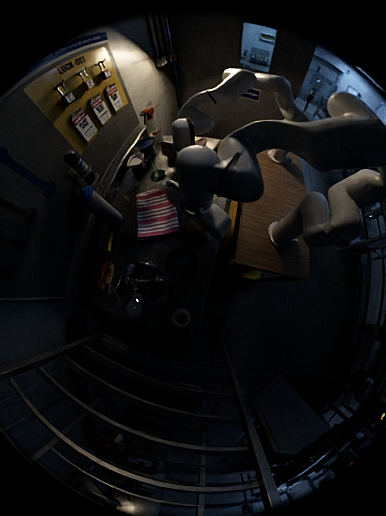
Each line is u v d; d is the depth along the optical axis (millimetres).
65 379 373
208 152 187
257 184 186
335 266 1314
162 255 552
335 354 1145
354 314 1189
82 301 522
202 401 762
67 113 166
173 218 547
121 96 304
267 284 1359
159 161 617
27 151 125
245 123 901
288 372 1197
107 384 303
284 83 161
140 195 573
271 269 582
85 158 349
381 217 1299
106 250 538
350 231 197
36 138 128
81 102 178
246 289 1367
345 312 1217
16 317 200
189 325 514
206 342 978
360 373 687
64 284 416
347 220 193
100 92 206
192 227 493
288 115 304
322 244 304
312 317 1267
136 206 588
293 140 137
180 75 503
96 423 498
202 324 1351
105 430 577
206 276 533
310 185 1471
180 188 248
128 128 477
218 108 816
